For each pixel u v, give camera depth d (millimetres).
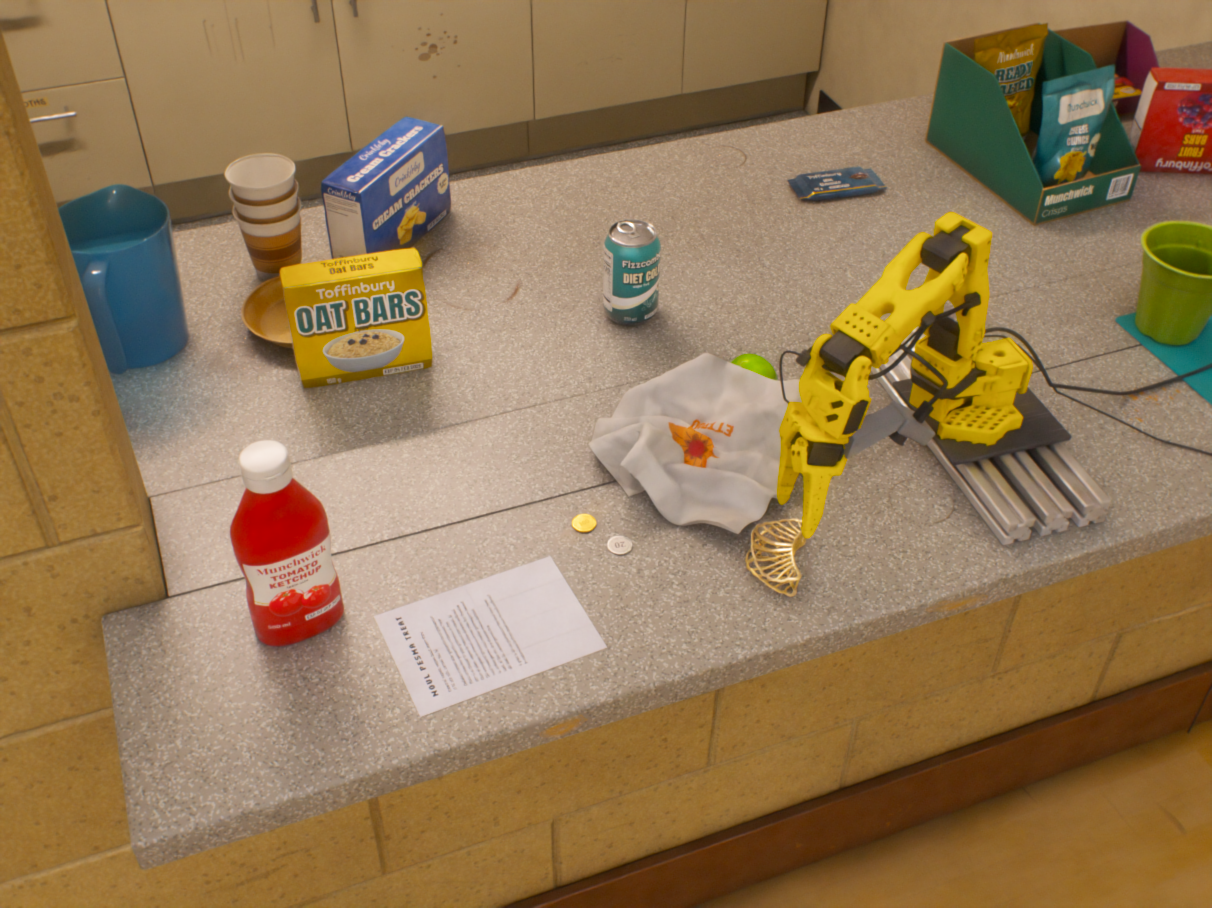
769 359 1499
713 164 1832
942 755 1994
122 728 1108
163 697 1133
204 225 3389
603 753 1657
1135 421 1423
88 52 2984
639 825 1802
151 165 3205
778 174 1813
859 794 1942
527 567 1250
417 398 1440
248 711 1122
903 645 1760
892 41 3376
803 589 1234
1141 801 2123
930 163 1840
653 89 3594
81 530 1136
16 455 1069
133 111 3126
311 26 3134
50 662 1220
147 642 1178
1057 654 1938
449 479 1343
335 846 1570
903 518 1307
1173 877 2022
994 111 1729
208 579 1236
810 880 2011
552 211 1734
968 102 1774
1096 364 1498
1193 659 2115
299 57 3171
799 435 1189
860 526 1298
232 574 1241
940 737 1965
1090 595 1860
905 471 1359
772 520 1303
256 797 1059
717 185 1789
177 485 1332
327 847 1565
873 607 1218
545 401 1438
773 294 1596
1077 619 1890
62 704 1259
